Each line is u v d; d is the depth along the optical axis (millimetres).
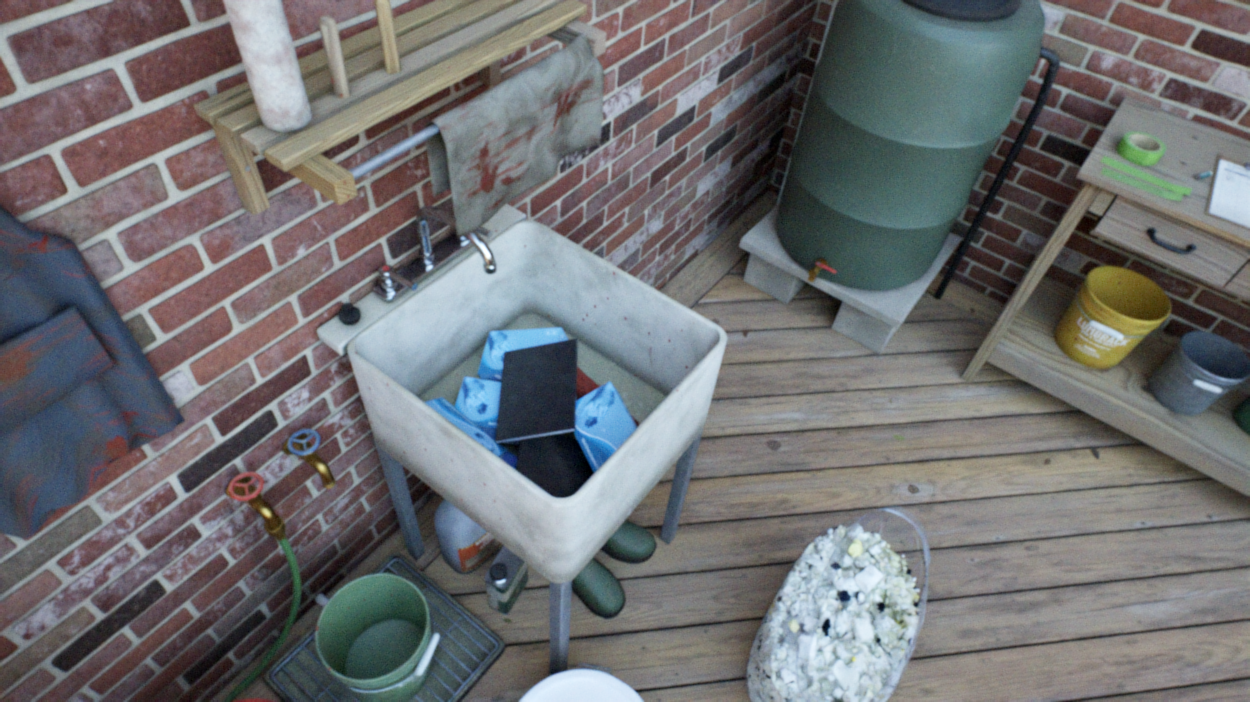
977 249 2812
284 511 1659
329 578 1953
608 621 1978
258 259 1260
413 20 1197
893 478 2325
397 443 1535
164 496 1357
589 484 1260
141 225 1066
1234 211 1882
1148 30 2116
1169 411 2310
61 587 1279
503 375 1657
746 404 2473
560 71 1204
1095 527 2260
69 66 896
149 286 1125
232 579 1634
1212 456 2217
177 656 1621
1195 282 2420
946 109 1990
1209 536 2267
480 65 1138
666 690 1875
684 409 1488
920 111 2005
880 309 2458
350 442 1726
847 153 2187
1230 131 2136
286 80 933
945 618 2044
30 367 987
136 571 1394
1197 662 2012
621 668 1902
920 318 2787
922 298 2858
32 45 856
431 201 1534
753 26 2329
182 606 1553
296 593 1690
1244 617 2105
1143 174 1969
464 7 1236
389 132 1356
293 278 1342
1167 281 2470
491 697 1837
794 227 2501
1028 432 2476
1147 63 2166
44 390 1019
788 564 2116
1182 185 1950
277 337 1383
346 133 1000
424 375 1676
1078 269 2629
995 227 2720
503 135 1169
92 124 948
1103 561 2189
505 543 1484
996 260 2791
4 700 1296
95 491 1231
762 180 3119
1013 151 2317
